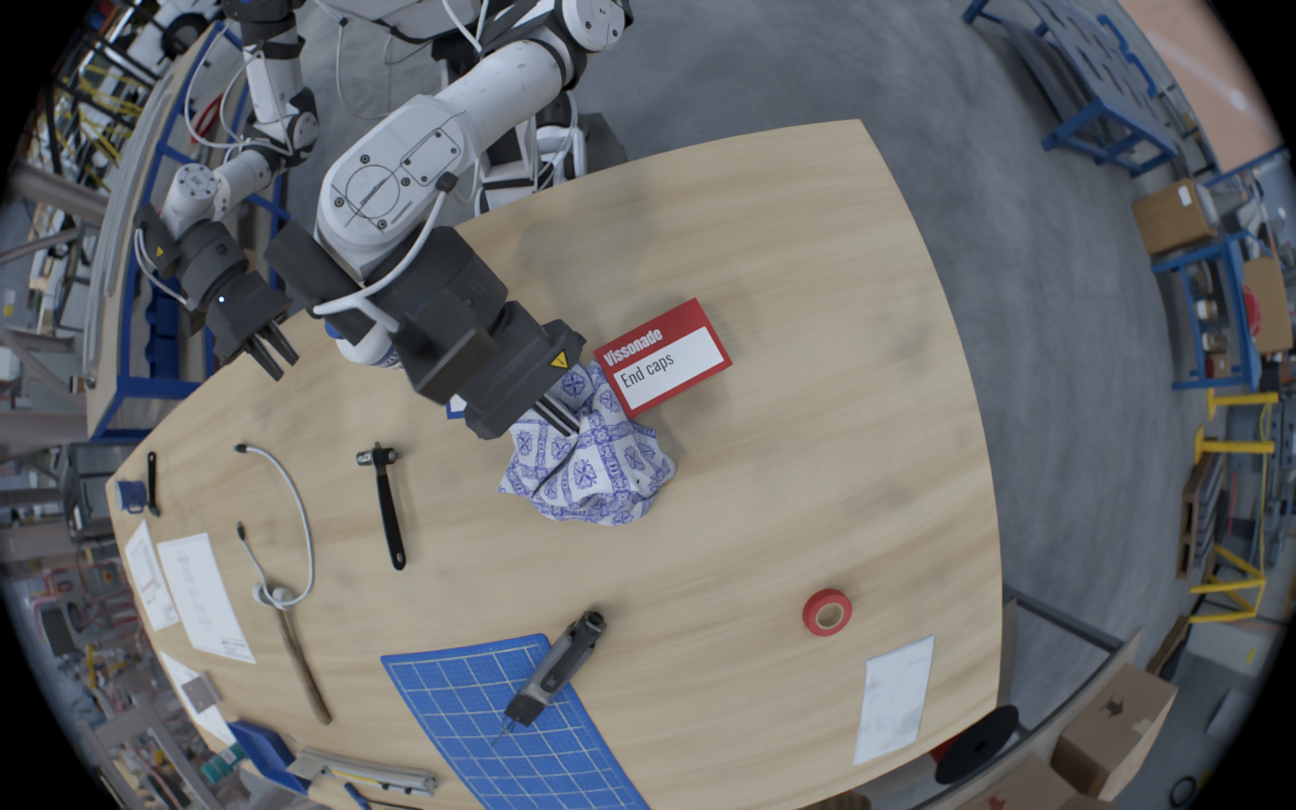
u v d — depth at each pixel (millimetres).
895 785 1014
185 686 378
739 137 483
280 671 462
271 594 436
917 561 450
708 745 444
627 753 446
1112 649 518
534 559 464
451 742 448
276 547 473
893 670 439
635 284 476
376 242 199
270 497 477
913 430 459
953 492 453
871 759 429
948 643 441
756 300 472
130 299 519
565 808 438
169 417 494
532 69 263
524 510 467
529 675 453
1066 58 1160
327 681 460
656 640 455
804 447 462
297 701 458
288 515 475
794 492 460
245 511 478
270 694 459
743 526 460
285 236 179
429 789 416
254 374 488
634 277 477
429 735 449
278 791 791
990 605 441
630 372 421
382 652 461
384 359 369
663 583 459
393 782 408
